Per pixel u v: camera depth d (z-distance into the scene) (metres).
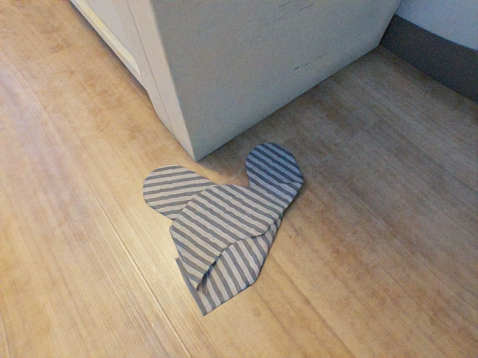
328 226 0.396
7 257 0.382
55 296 0.358
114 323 0.343
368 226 0.395
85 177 0.436
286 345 0.331
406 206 0.408
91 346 0.332
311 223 0.398
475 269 0.368
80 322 0.344
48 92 0.519
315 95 0.507
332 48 0.456
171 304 0.353
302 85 0.484
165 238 0.391
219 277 0.364
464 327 0.340
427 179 0.428
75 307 0.352
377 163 0.441
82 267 0.374
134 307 0.351
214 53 0.305
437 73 0.511
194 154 0.426
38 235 0.395
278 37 0.352
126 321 0.344
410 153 0.449
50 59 0.560
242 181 0.430
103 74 0.538
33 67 0.549
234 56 0.327
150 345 0.332
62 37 0.590
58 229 0.399
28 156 0.455
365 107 0.493
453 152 0.449
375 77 0.526
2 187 0.430
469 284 0.360
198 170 0.440
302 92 0.503
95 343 0.334
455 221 0.397
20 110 0.500
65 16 0.620
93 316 0.347
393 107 0.493
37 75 0.539
